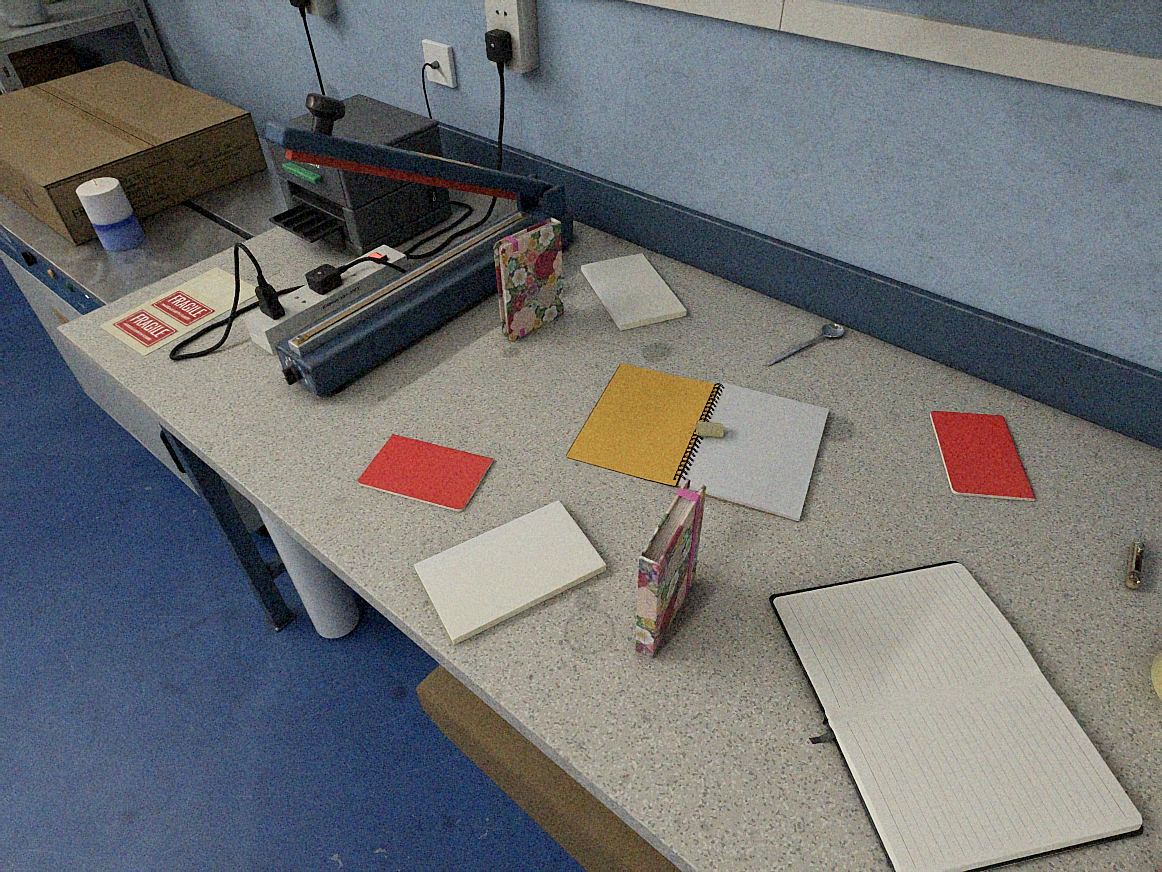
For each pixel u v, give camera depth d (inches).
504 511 34.27
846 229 40.97
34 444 85.89
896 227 39.09
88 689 63.90
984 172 34.92
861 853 23.74
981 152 34.55
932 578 30.63
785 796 25.04
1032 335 36.77
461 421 38.67
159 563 73.23
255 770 58.57
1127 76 29.10
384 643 66.22
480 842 54.38
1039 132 32.63
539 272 41.91
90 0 79.47
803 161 40.45
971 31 31.63
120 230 56.03
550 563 31.59
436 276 43.94
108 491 80.30
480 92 53.55
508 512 34.22
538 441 37.46
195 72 79.62
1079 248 34.07
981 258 37.13
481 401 39.74
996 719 26.14
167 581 71.68
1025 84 32.01
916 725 26.09
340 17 59.14
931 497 34.11
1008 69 31.51
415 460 36.53
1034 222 34.69
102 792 57.71
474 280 44.75
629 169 48.53
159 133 60.55
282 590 70.55
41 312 76.41
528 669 28.61
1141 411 35.38
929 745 25.56
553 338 43.50
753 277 45.80
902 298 40.17
